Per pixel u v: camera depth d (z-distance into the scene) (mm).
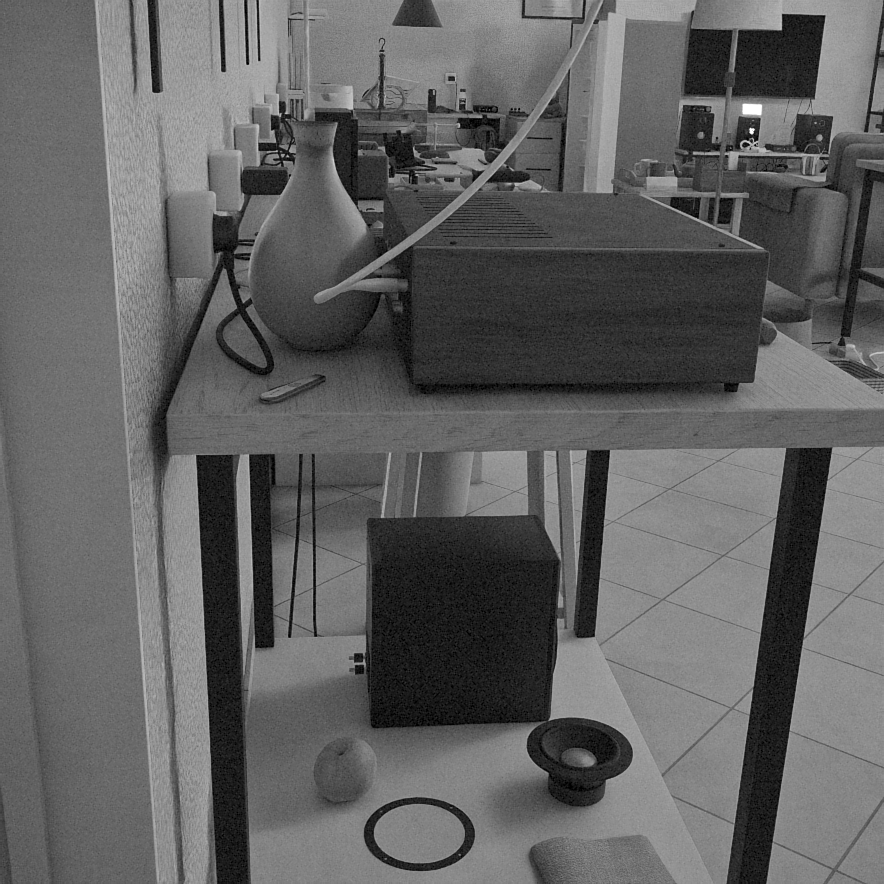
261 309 1051
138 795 870
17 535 788
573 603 1968
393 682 1543
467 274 915
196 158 1268
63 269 731
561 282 926
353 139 1751
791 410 944
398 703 1555
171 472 1015
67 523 790
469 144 7879
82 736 847
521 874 1297
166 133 1007
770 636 1048
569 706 1633
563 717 1606
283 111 3166
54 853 879
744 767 1116
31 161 707
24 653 807
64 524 790
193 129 1239
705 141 7656
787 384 1013
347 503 2961
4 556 780
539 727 1467
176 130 1082
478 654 1543
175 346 1055
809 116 7728
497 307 927
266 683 1669
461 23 7606
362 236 1042
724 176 5152
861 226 4741
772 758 1087
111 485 784
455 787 1446
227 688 994
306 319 1033
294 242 1017
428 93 7734
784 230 5131
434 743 1537
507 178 2041
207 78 1414
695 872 1308
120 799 869
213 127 1493
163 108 988
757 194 5385
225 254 1041
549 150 7482
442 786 1448
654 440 939
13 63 687
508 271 918
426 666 1540
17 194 712
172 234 1000
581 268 924
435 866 1304
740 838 1128
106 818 874
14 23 679
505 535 1579
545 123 7420
